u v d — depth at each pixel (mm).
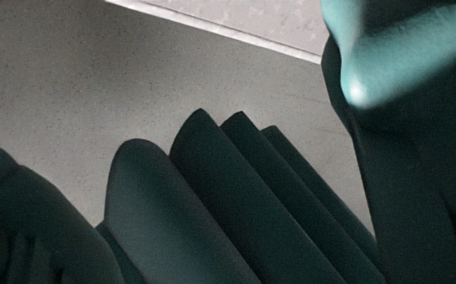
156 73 1608
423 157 84
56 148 1593
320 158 2036
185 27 1575
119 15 1481
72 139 1600
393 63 85
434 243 78
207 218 1271
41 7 1389
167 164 1331
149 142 1351
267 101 1815
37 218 105
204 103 1722
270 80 1780
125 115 1632
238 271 1201
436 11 84
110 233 1397
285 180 1346
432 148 84
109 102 1592
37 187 107
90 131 1611
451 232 78
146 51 1562
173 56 1603
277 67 1767
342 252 1277
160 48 1575
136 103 1628
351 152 2086
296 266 1224
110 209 1375
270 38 216
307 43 224
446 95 85
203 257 1212
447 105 85
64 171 1640
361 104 87
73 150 1619
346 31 90
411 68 85
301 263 1221
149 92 1628
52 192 109
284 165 1359
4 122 1493
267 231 1258
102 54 1514
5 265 101
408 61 85
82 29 1459
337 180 2128
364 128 90
